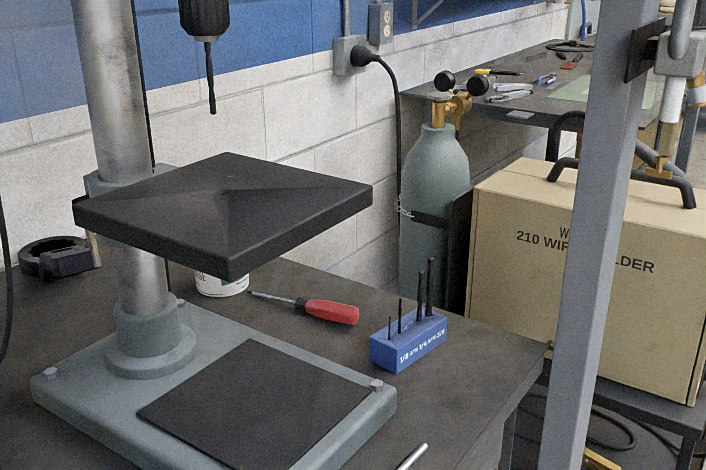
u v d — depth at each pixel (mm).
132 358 853
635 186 1535
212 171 773
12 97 1168
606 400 1456
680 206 1424
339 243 2132
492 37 2717
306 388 820
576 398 999
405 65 2215
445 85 1758
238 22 1562
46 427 824
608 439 1767
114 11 702
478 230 1563
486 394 881
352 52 1871
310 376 842
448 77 1746
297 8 1718
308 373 848
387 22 1989
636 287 1392
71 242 1249
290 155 1830
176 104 1467
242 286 1128
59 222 1298
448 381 906
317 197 697
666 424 1394
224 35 1536
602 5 798
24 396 879
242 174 763
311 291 1133
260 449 724
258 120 1694
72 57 1242
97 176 789
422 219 1691
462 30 2489
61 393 821
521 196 1480
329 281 1165
